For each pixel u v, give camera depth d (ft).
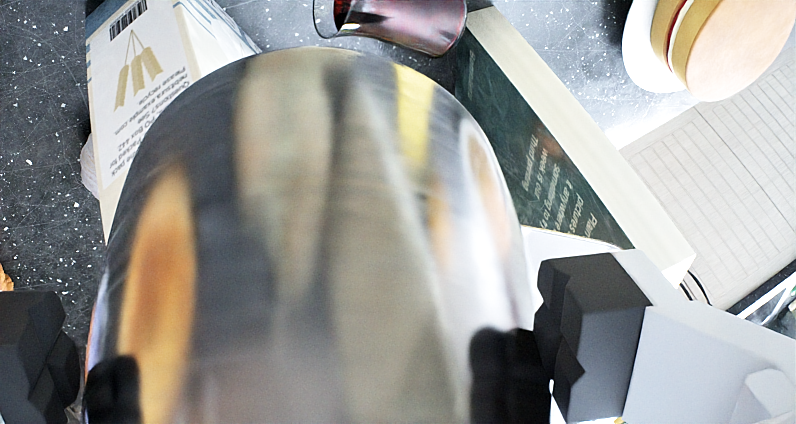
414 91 0.427
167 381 0.243
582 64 1.982
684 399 0.240
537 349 0.309
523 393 0.270
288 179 0.324
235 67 0.428
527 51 1.535
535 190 1.566
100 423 0.248
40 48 1.177
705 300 6.374
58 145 1.393
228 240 0.295
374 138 0.362
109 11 1.135
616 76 2.102
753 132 7.063
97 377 0.274
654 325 0.246
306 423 0.221
